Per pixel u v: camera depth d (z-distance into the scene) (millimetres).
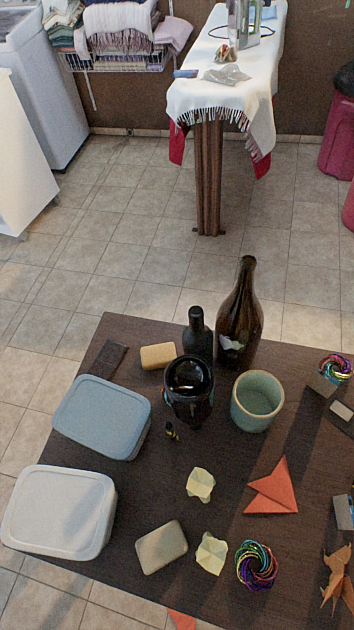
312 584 568
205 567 533
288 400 748
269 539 609
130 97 2692
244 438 712
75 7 2151
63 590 1212
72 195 2560
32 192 2235
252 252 2044
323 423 713
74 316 1905
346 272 1887
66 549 547
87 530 559
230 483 667
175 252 2109
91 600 1187
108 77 2606
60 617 1169
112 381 817
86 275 2075
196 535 624
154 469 695
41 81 2272
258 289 1882
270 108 1454
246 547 584
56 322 1893
